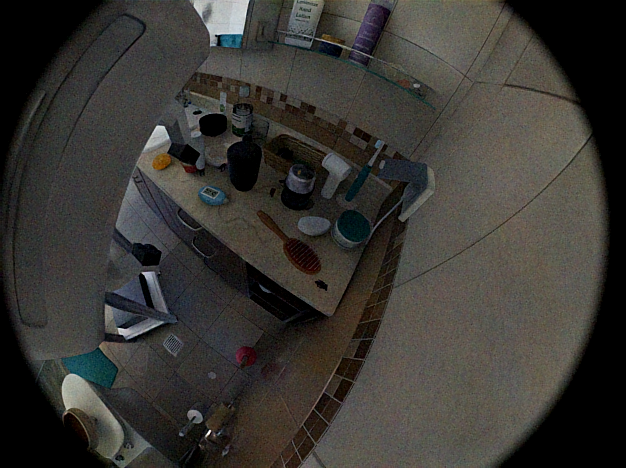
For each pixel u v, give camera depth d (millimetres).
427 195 299
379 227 544
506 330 60
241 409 499
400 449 58
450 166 262
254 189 564
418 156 504
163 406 613
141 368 698
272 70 526
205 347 928
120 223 1144
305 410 203
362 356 203
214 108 763
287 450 140
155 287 898
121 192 61
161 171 514
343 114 543
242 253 446
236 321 1074
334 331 354
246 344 1012
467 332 91
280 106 630
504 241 96
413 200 353
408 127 461
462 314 107
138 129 56
